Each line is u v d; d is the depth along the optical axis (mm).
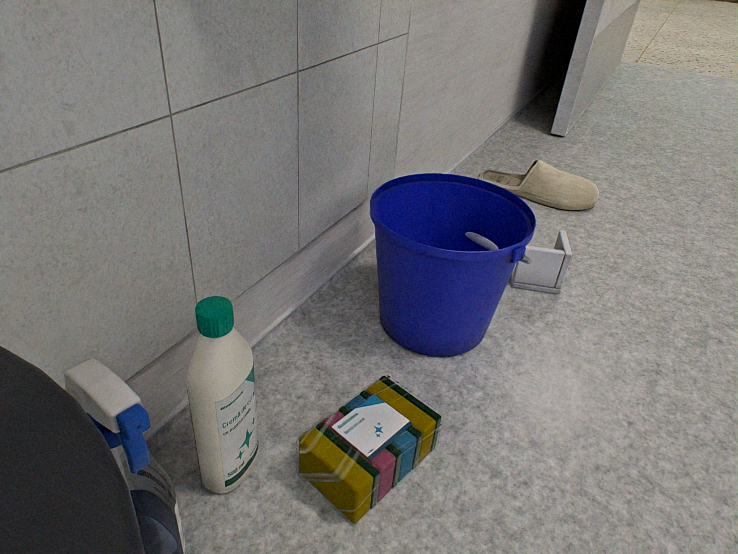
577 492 643
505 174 1328
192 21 496
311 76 684
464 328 774
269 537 573
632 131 1701
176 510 479
